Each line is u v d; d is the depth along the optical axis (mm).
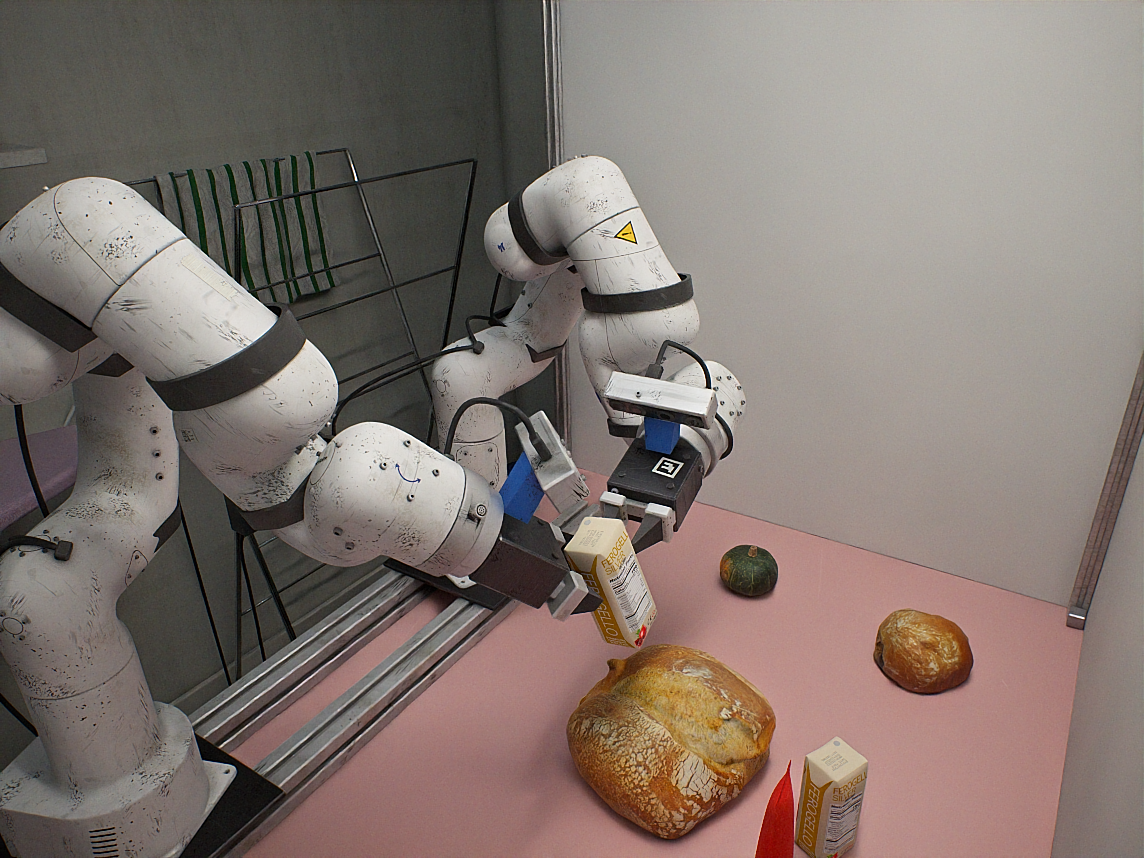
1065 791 735
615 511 680
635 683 791
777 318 1079
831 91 939
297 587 2110
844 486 1118
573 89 1113
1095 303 878
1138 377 864
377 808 778
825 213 994
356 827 759
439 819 765
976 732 843
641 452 721
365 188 1987
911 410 1029
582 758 769
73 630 591
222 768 759
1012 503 1005
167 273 476
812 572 1093
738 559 1040
